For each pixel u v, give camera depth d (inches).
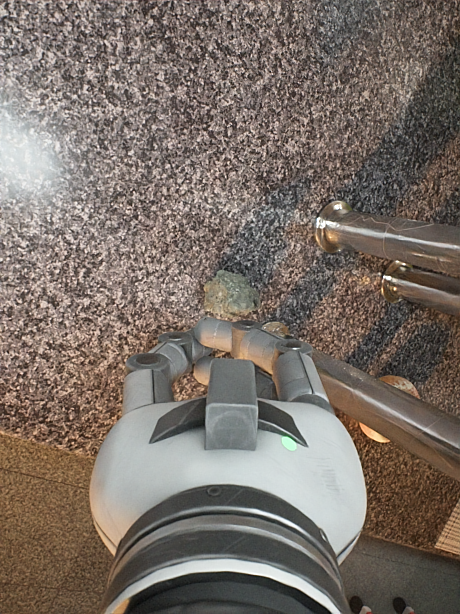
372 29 15.21
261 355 9.58
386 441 19.54
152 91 12.30
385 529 22.82
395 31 15.69
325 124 15.23
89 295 12.82
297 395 7.68
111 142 12.11
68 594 58.13
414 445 11.11
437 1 16.25
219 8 12.62
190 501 4.85
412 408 11.42
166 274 13.79
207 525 4.54
